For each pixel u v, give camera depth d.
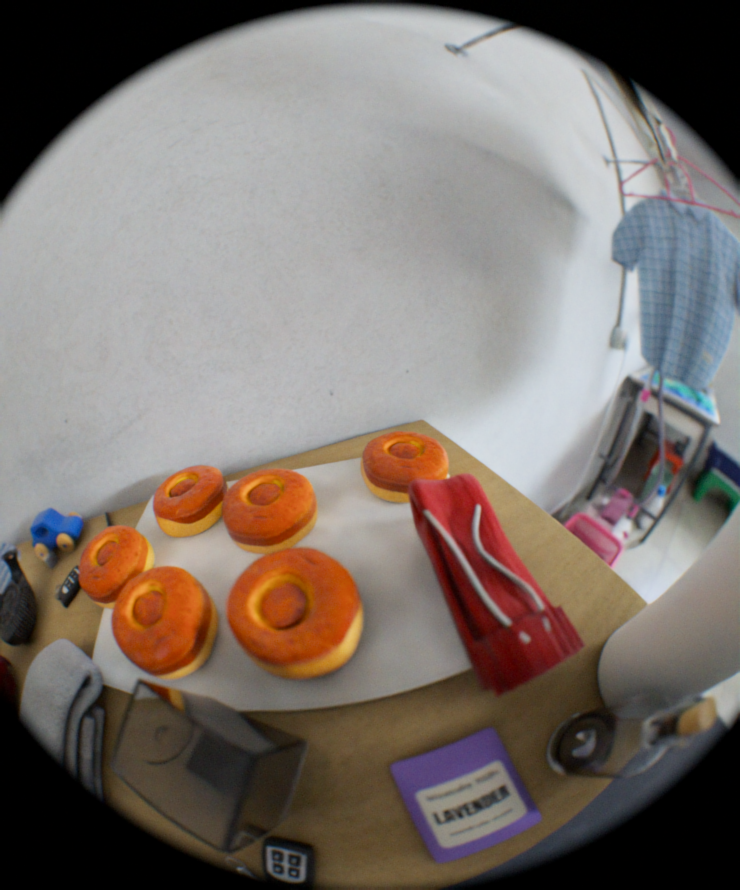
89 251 0.124
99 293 0.162
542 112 0.175
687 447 1.309
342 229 0.264
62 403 0.186
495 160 0.256
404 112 0.172
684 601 0.061
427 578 0.206
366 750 0.095
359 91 0.131
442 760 0.081
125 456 0.271
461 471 0.331
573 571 0.192
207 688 0.117
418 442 0.312
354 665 0.147
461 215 0.306
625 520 0.966
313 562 0.180
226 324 0.268
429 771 0.075
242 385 0.315
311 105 0.133
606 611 0.149
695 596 0.054
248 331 0.286
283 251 0.252
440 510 0.210
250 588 0.158
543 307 0.476
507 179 0.285
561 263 0.434
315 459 0.371
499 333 0.458
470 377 0.481
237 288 0.253
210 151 0.132
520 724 0.096
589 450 1.063
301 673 0.123
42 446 0.181
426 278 0.346
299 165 0.192
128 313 0.198
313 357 0.341
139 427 0.268
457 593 0.162
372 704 0.125
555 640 0.109
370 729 0.109
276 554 0.187
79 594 0.150
